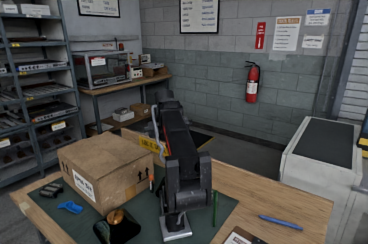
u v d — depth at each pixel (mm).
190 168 431
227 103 3195
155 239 678
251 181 851
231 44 2902
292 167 1021
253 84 2736
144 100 4194
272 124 2892
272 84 2742
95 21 3095
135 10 3595
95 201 773
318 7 2249
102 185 731
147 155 863
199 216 763
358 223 924
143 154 860
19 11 2053
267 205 814
